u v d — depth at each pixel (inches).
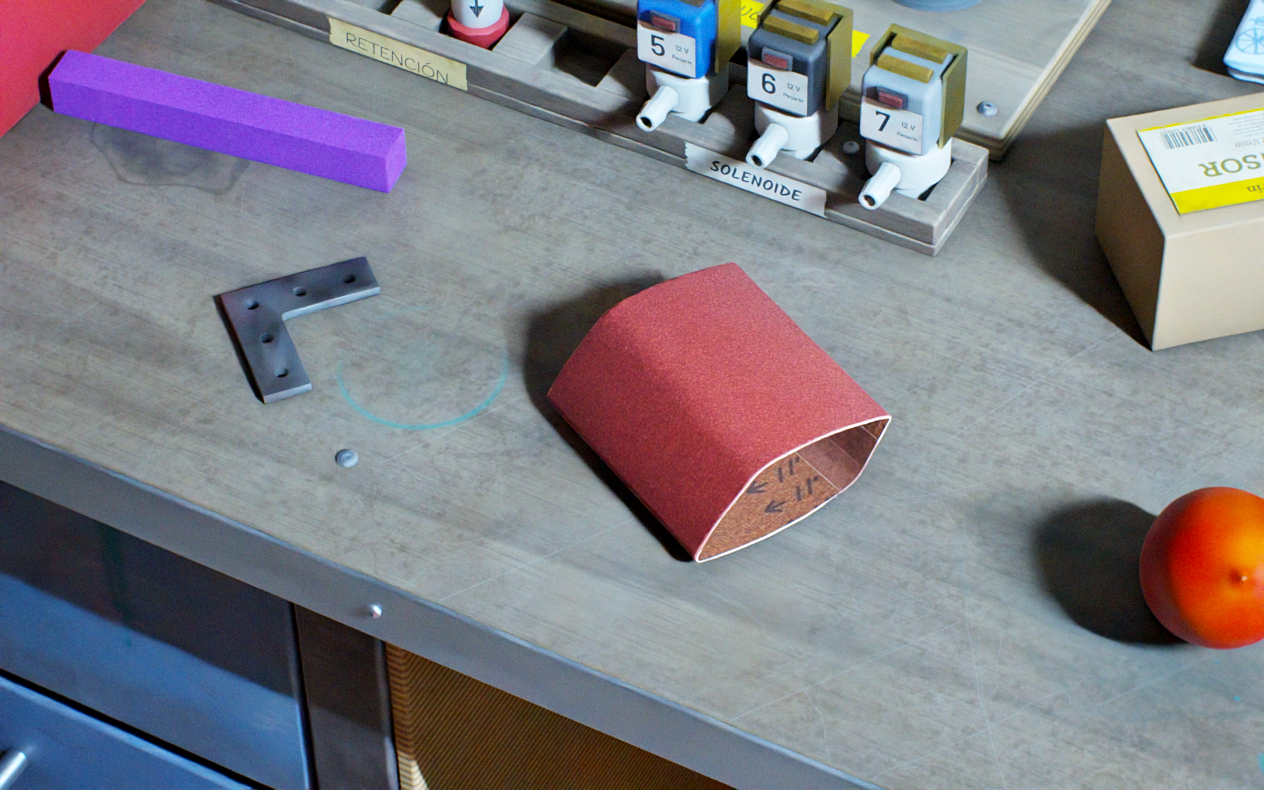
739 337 51.90
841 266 55.14
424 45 57.97
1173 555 47.83
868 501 51.65
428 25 58.34
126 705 58.87
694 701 49.07
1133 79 58.13
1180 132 53.56
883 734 48.60
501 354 53.91
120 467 52.40
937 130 54.45
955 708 48.90
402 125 57.65
